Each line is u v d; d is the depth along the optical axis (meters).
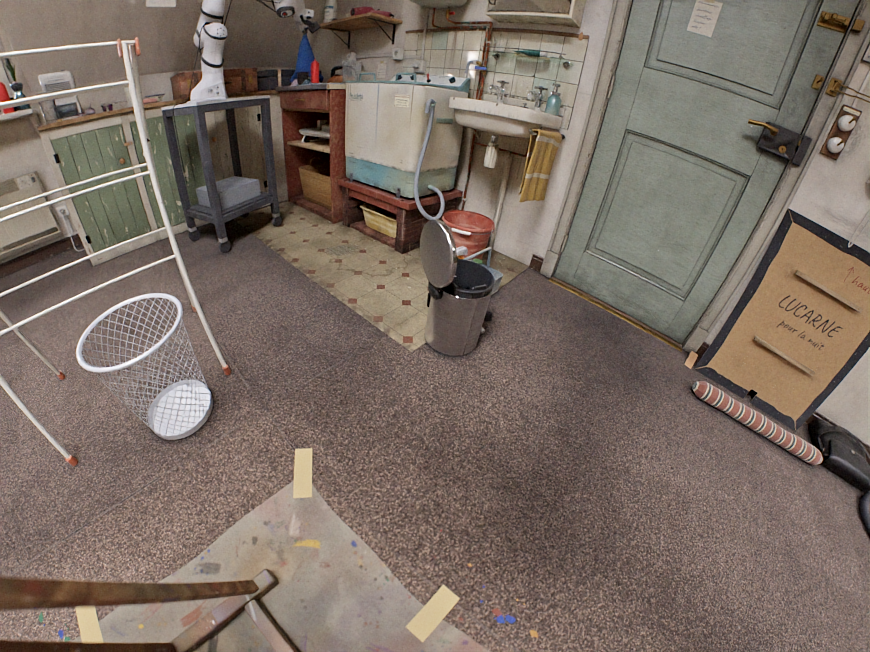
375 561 0.593
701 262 1.149
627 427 0.948
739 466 0.814
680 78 0.874
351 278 1.464
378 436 0.856
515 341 1.244
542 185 1.313
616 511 0.716
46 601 0.137
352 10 1.395
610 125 1.154
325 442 0.817
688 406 1.036
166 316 1.109
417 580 0.571
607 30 0.936
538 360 1.171
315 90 1.486
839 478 0.728
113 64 1.150
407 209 1.523
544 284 1.634
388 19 1.423
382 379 1.022
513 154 1.525
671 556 0.603
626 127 1.114
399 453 0.823
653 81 0.948
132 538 0.495
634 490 0.765
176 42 1.317
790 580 0.488
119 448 0.654
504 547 0.643
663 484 0.777
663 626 0.469
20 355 0.779
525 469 0.815
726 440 0.906
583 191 1.381
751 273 0.999
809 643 0.354
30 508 0.442
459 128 1.507
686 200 1.086
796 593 0.457
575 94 1.176
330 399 0.933
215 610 0.416
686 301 1.253
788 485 0.734
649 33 0.856
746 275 1.004
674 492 0.754
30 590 0.130
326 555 0.587
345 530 0.640
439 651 0.455
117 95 1.301
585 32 1.006
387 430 0.875
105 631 0.332
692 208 1.082
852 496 0.657
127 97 1.100
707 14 0.688
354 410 0.914
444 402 0.977
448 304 1.001
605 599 0.536
